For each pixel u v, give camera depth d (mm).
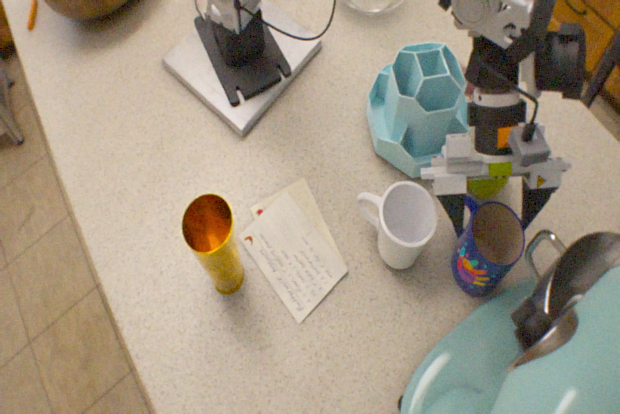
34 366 1504
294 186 718
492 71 435
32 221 1751
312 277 655
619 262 330
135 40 872
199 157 750
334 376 599
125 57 853
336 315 634
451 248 670
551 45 442
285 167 737
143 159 752
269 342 621
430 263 662
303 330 626
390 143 691
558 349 290
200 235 596
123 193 725
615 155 732
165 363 611
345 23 870
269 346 618
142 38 873
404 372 598
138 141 768
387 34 856
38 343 1539
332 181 724
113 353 1525
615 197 697
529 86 465
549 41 445
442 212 696
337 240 681
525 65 455
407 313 632
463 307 632
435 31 858
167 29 880
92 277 1645
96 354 1523
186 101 801
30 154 1893
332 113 780
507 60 484
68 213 1762
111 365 1507
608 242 479
